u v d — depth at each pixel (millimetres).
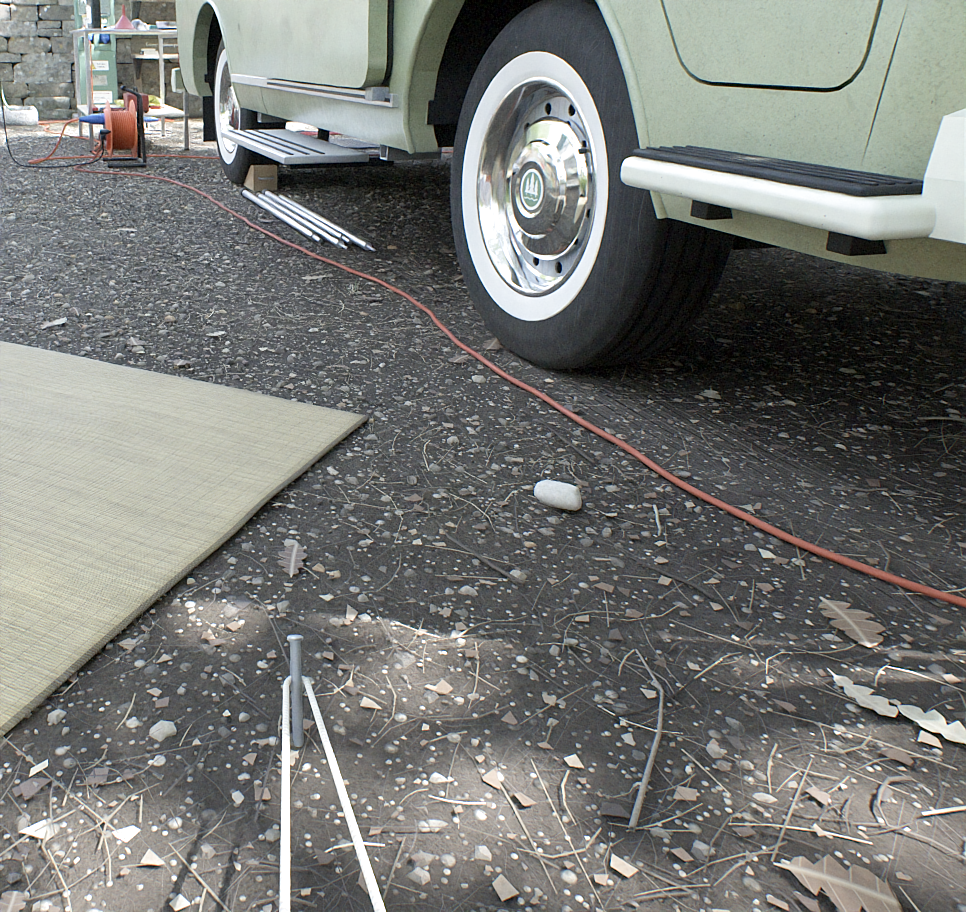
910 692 843
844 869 661
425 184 3936
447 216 3178
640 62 1208
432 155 2207
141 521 1119
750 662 879
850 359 1719
